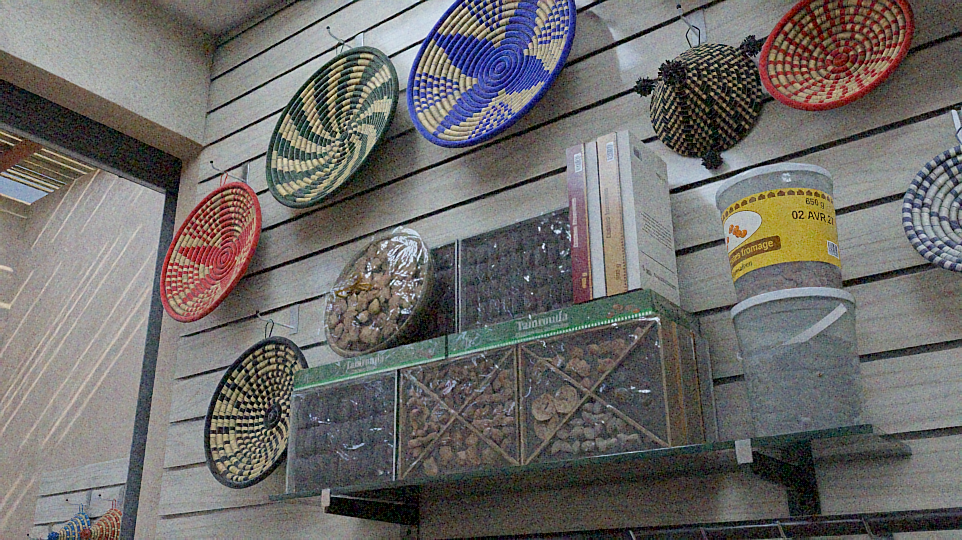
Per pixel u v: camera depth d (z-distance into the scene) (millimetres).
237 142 2164
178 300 1970
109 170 2274
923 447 1040
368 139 1747
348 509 1366
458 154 1673
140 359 3165
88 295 3541
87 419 3267
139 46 2174
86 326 3478
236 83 2249
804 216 1033
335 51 2020
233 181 2124
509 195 1561
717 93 1271
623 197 1204
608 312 1158
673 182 1359
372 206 1781
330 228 1843
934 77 1159
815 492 1096
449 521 1433
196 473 1880
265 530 1695
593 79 1519
